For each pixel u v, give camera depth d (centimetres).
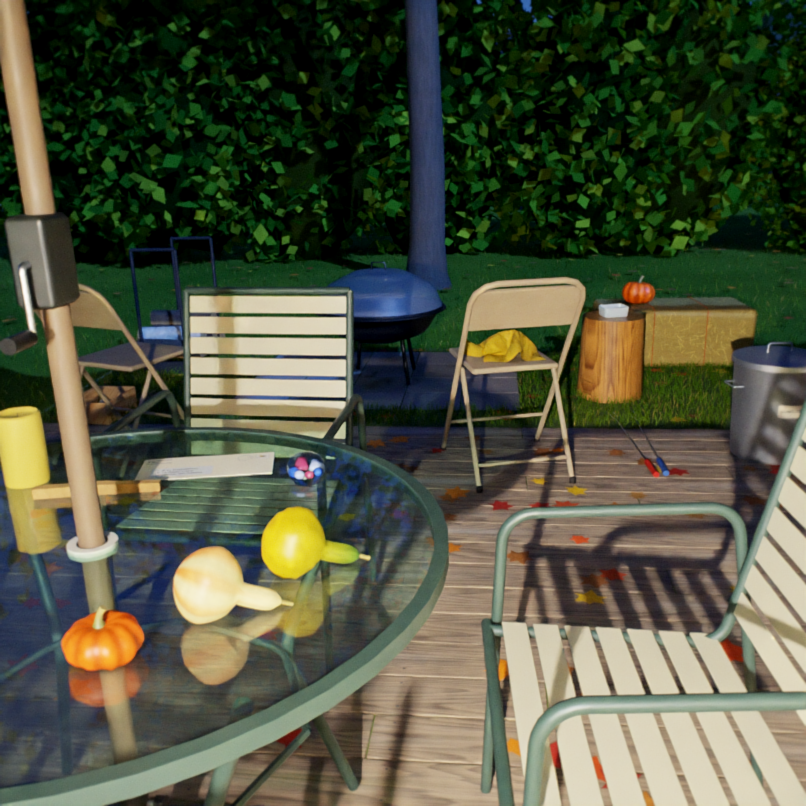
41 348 570.5
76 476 117.3
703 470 332.0
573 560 263.0
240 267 917.9
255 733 82.1
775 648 132.8
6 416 143.2
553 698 132.8
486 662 142.6
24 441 141.2
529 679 137.3
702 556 263.4
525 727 125.8
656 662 143.6
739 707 96.2
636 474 329.7
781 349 338.6
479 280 799.6
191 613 98.0
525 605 238.0
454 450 360.6
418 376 476.7
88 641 90.2
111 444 164.1
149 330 494.9
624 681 138.0
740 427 340.0
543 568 258.4
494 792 169.5
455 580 252.6
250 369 230.8
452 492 315.3
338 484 143.3
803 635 125.8
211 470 149.0
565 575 253.9
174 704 199.6
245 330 230.2
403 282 444.6
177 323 511.9
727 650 213.9
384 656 94.8
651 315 474.0
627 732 185.7
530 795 101.2
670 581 249.0
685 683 138.2
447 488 320.8
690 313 472.8
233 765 95.9
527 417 391.3
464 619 231.7
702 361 480.7
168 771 77.9
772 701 96.1
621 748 122.4
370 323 435.5
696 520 288.5
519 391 443.6
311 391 228.5
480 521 291.9
